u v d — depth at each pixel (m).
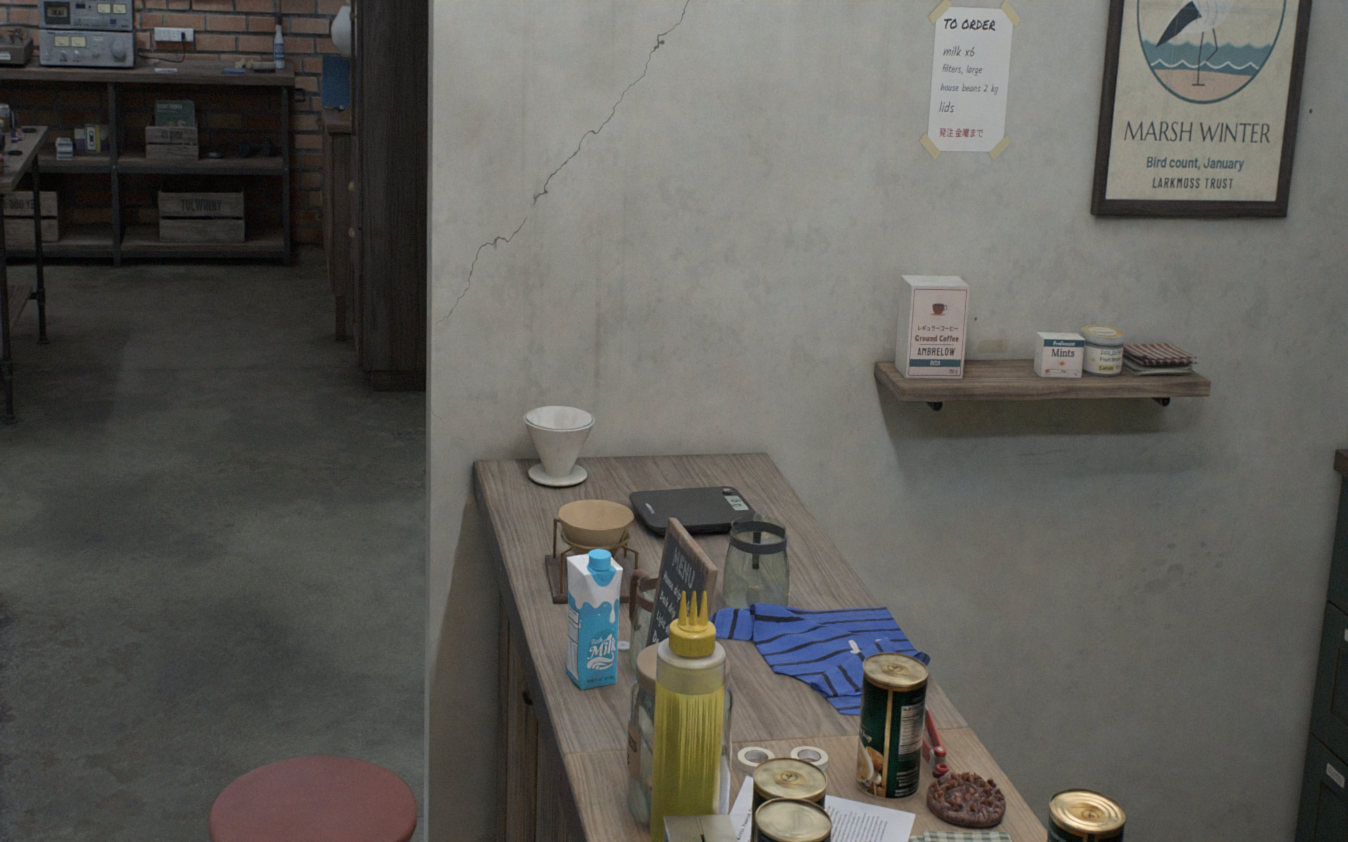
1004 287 3.229
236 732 4.279
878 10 3.051
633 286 3.064
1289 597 3.533
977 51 3.109
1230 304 3.346
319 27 8.651
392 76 6.505
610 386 3.097
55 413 6.333
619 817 2.008
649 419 3.129
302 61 8.681
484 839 3.246
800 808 1.773
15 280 7.952
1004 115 3.149
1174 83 3.203
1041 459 3.330
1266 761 3.614
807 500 3.237
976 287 3.216
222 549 5.296
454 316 3.003
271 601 4.978
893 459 3.258
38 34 8.363
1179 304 3.321
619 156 3.005
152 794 3.995
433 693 3.155
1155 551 3.435
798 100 3.055
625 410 3.114
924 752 2.157
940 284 3.088
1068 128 3.185
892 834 2.007
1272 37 3.227
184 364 6.952
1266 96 3.252
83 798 3.963
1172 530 3.433
